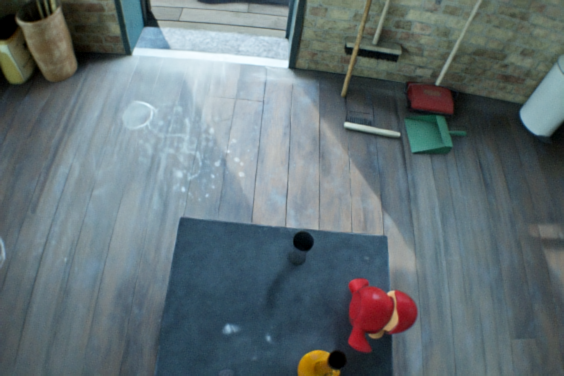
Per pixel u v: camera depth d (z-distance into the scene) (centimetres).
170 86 222.0
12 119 202.2
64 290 159.6
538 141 228.1
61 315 154.0
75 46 227.2
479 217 195.9
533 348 161.9
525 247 189.1
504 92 236.7
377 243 98.0
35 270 162.3
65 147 195.9
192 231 95.6
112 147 198.3
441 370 155.7
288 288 90.5
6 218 172.9
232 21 255.1
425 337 162.9
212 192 190.4
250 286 90.0
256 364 81.3
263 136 209.4
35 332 148.8
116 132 203.2
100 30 217.2
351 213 191.5
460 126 226.6
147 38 240.8
